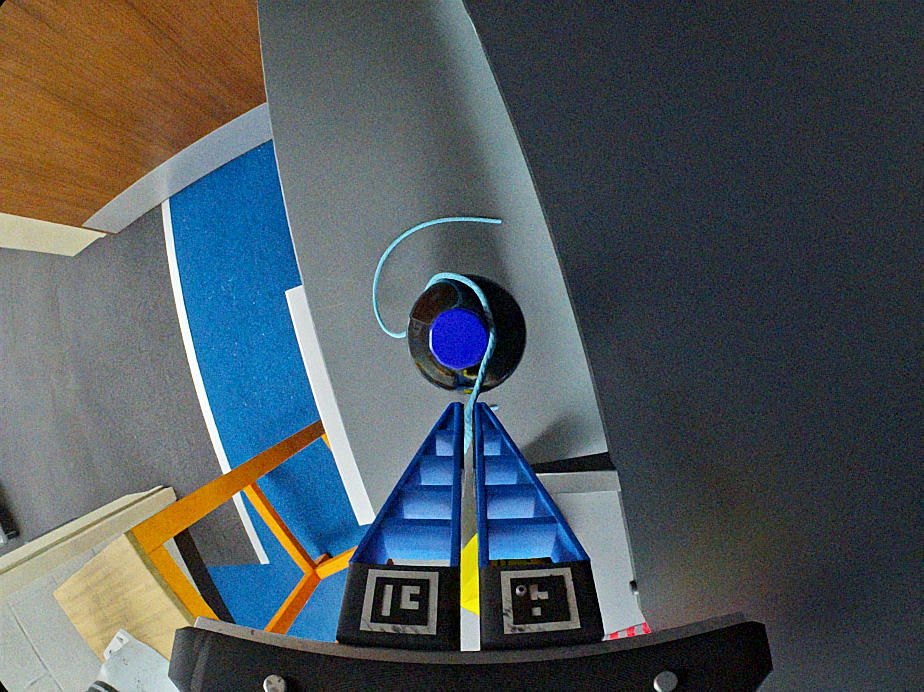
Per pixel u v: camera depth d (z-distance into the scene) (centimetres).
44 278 134.4
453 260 33.2
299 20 32.6
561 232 24.3
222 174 127.4
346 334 33.8
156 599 39.4
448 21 32.1
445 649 8.6
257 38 76.2
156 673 37.0
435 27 32.2
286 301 128.2
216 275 129.1
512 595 9.4
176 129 94.2
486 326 17.3
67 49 44.0
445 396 33.7
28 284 135.4
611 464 28.1
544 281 32.9
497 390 33.5
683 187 9.1
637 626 33.9
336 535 131.4
